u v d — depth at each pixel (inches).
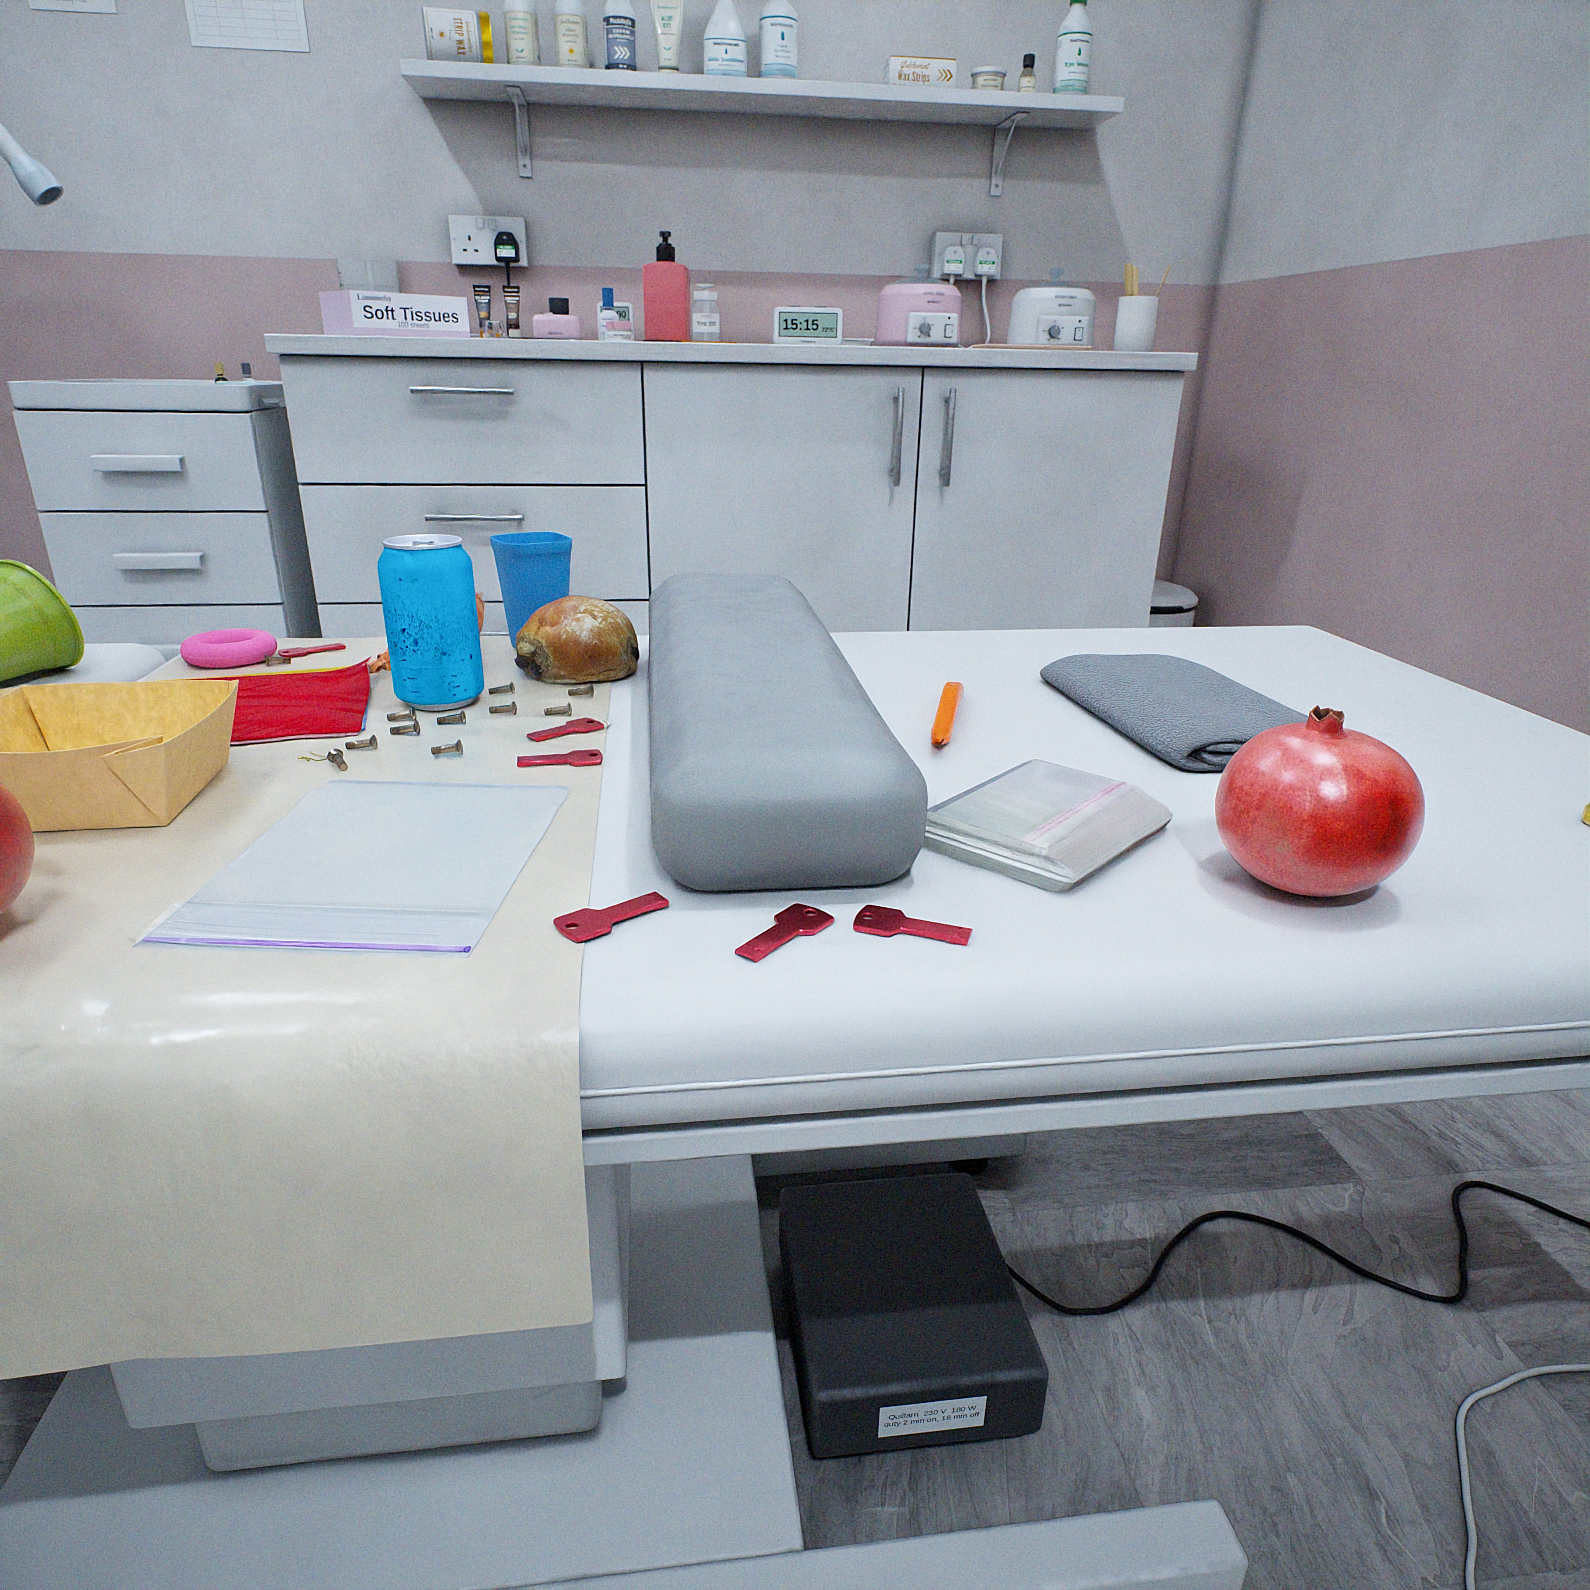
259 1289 16.92
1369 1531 33.45
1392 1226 45.48
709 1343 36.28
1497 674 63.51
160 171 79.98
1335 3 76.03
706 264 87.28
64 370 84.10
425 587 29.27
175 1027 16.44
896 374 73.93
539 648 33.41
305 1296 17.07
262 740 28.15
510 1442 32.83
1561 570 58.78
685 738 20.87
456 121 81.25
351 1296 17.19
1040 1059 18.14
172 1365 28.47
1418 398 69.20
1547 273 59.01
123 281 82.34
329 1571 29.26
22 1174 15.86
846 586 79.23
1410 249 69.49
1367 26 72.81
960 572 79.98
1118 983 18.32
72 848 22.02
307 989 17.23
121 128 78.67
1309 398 80.56
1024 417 76.21
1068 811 23.09
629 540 75.85
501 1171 16.86
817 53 82.66
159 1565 29.33
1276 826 19.63
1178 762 27.34
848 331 90.67
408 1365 29.58
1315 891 20.09
